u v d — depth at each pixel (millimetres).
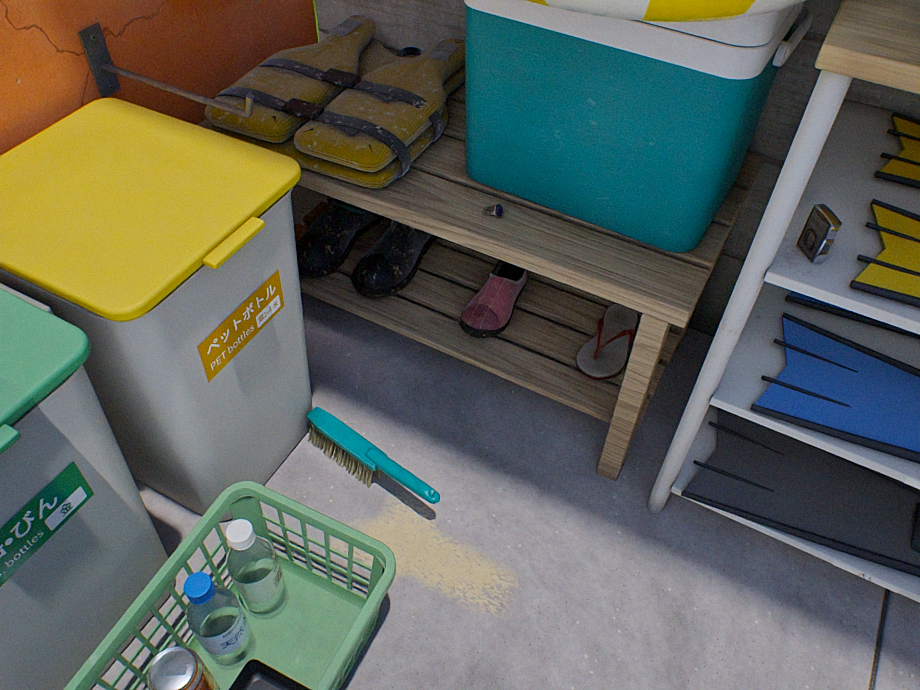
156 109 1168
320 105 1075
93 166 917
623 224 986
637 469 1241
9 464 696
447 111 1211
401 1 1309
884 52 602
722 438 1169
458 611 1071
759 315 1057
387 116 1080
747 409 941
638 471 1239
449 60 1209
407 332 1293
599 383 1220
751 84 797
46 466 742
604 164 939
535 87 918
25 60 946
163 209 860
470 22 910
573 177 978
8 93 943
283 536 1053
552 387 1212
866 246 822
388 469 1152
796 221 851
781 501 1092
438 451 1259
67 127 977
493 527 1164
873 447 895
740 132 873
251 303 954
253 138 1103
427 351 1414
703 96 811
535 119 949
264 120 1070
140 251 809
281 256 977
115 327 788
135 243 818
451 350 1264
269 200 886
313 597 1078
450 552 1133
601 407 1186
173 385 882
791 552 1142
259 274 946
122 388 914
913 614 1077
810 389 954
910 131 977
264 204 880
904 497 1094
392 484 1214
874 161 939
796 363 986
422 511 1180
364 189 1061
